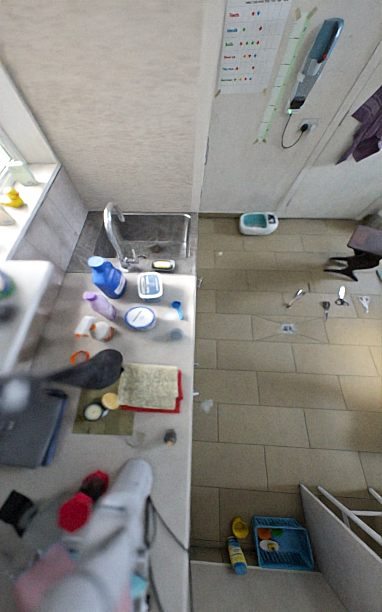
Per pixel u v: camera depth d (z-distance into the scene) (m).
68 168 0.982
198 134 0.812
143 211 1.231
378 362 1.631
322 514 1.097
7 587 0.567
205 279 2.026
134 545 0.375
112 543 0.377
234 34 1.086
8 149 0.844
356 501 1.269
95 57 0.622
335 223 2.311
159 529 0.610
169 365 0.821
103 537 0.384
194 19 0.546
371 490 1.274
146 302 0.951
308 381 1.583
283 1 0.983
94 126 0.803
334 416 1.474
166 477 0.664
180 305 0.911
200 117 0.757
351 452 1.379
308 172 1.815
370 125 1.393
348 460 1.360
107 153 0.903
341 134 1.518
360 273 2.007
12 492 0.655
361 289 1.928
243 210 2.276
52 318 0.928
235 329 1.787
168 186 1.053
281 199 2.108
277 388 1.567
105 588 0.269
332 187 1.949
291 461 1.366
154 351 0.848
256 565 1.101
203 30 0.562
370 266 1.746
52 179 0.894
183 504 0.633
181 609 0.541
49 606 0.231
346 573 0.928
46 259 0.890
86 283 1.007
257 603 0.928
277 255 2.133
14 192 0.743
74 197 1.077
